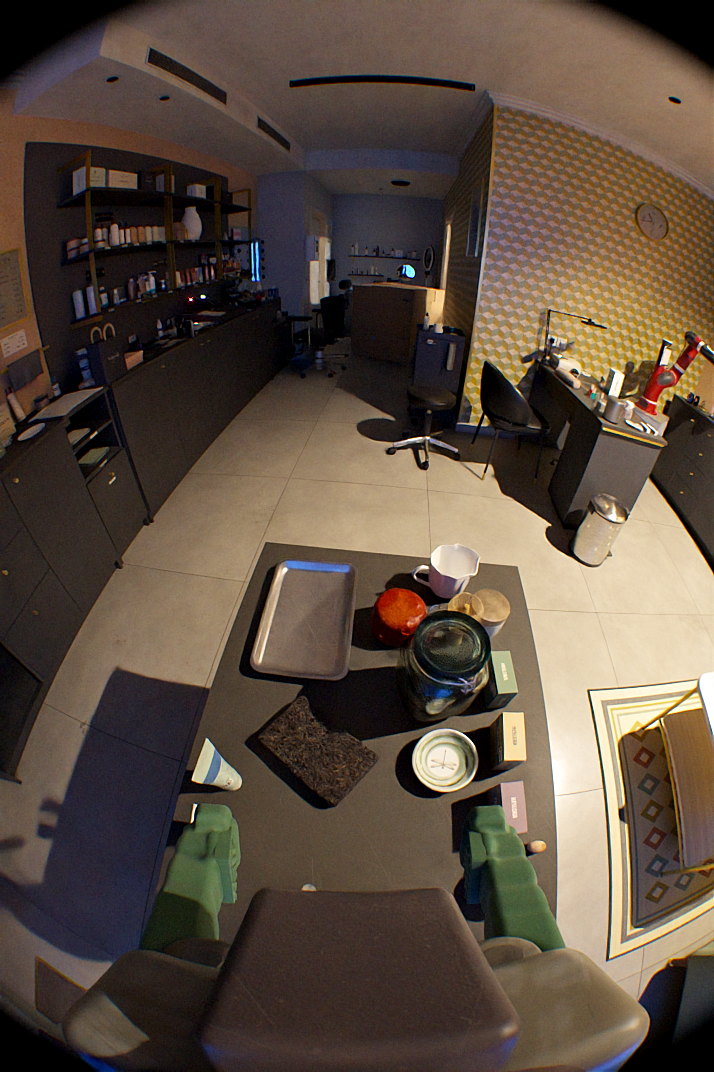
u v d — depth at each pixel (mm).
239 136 1500
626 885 675
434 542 1984
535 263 1939
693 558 1979
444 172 2609
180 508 2125
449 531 2055
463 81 887
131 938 519
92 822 816
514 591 706
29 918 388
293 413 3150
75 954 365
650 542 2080
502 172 1478
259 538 1954
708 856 558
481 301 2233
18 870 530
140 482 1810
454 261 3203
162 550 1855
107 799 902
